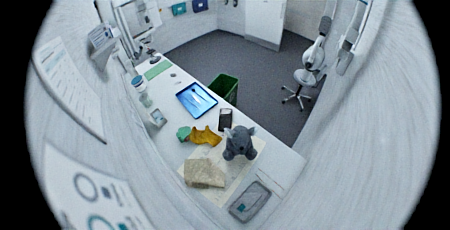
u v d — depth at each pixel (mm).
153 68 1139
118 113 442
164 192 333
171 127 741
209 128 736
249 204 488
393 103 129
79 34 207
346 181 192
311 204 261
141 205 173
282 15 2157
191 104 843
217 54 2857
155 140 686
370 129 204
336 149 358
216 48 3045
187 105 838
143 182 271
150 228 131
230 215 458
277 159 616
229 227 420
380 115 177
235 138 521
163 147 662
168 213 243
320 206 215
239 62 2631
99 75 391
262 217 444
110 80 560
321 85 2220
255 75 2367
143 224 126
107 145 219
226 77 1661
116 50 967
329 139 486
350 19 1225
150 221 151
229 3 2829
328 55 2057
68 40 118
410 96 66
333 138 446
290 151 637
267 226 366
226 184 551
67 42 113
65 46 100
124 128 416
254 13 2563
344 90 622
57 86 73
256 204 486
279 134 1652
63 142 66
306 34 3511
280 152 638
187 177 562
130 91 959
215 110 811
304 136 1164
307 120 1689
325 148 470
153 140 686
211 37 3508
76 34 177
